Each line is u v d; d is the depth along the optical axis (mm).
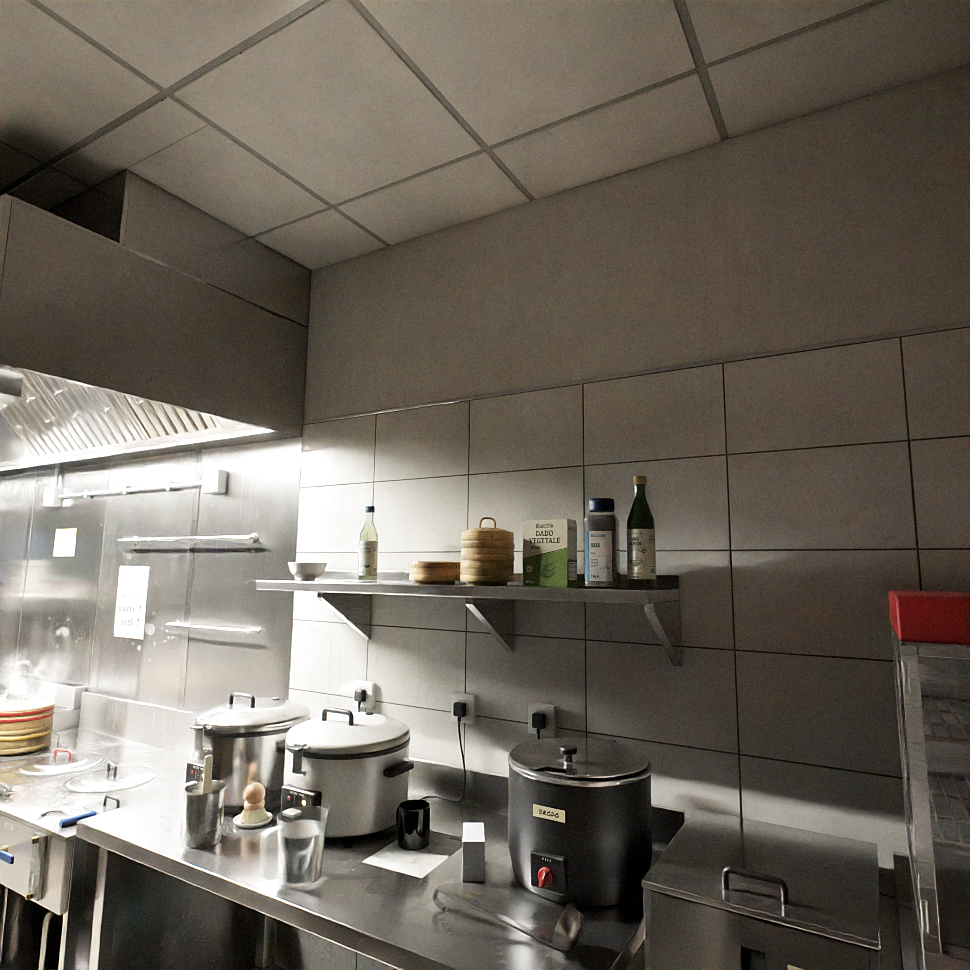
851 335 1571
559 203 2046
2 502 3713
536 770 1430
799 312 1639
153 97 1668
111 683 2947
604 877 1331
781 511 1598
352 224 2259
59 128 1782
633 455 1812
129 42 1486
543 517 1932
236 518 2647
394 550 2206
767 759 1547
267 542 2534
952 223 1493
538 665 1880
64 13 1410
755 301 1698
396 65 1544
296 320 2520
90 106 1695
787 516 1590
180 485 2827
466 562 1780
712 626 1647
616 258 1920
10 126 1776
